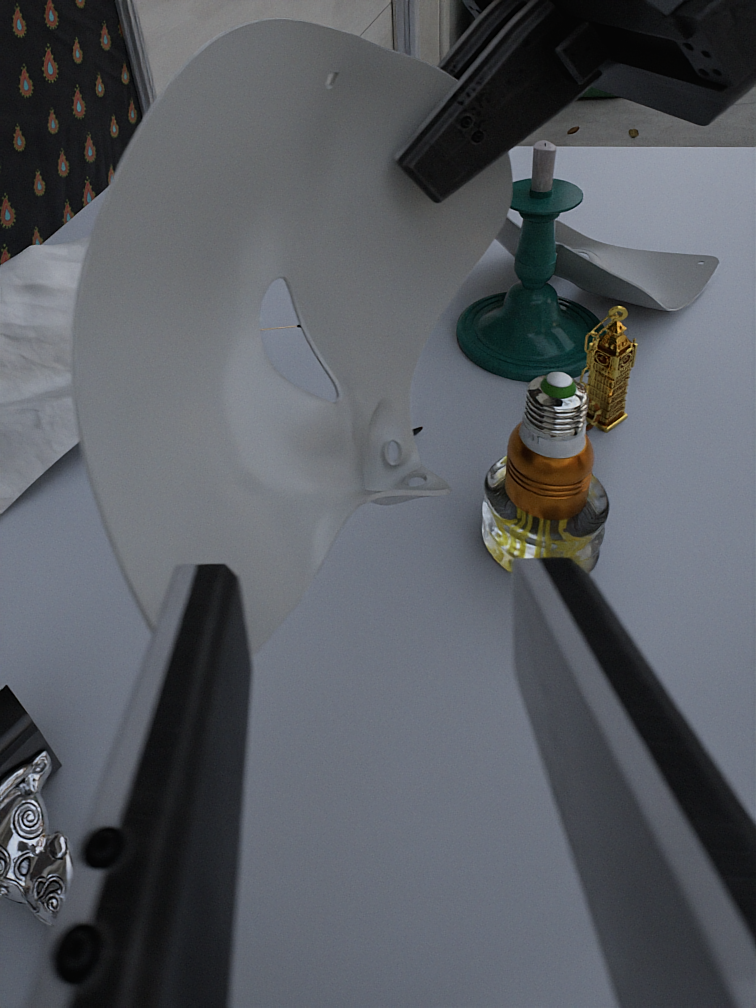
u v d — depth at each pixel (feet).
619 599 1.117
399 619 1.162
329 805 0.960
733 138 7.451
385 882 0.879
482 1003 0.775
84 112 2.787
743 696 0.972
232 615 0.295
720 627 1.053
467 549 1.244
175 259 0.563
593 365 1.354
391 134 0.709
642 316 1.661
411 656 1.107
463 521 1.294
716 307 1.637
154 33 3.861
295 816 0.957
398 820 0.931
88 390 0.474
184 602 0.297
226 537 0.508
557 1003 0.763
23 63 2.454
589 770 0.220
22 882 0.872
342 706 1.065
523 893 0.845
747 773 0.900
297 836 0.938
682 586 1.115
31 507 1.533
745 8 0.497
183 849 0.192
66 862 0.883
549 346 1.574
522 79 0.659
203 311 0.606
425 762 0.981
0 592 1.361
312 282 0.702
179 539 0.472
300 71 0.586
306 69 0.589
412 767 0.979
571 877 0.849
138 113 3.133
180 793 0.206
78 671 1.194
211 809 0.224
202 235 0.582
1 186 2.418
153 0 3.837
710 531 1.182
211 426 0.576
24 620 1.299
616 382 1.340
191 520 0.496
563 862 0.862
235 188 0.593
